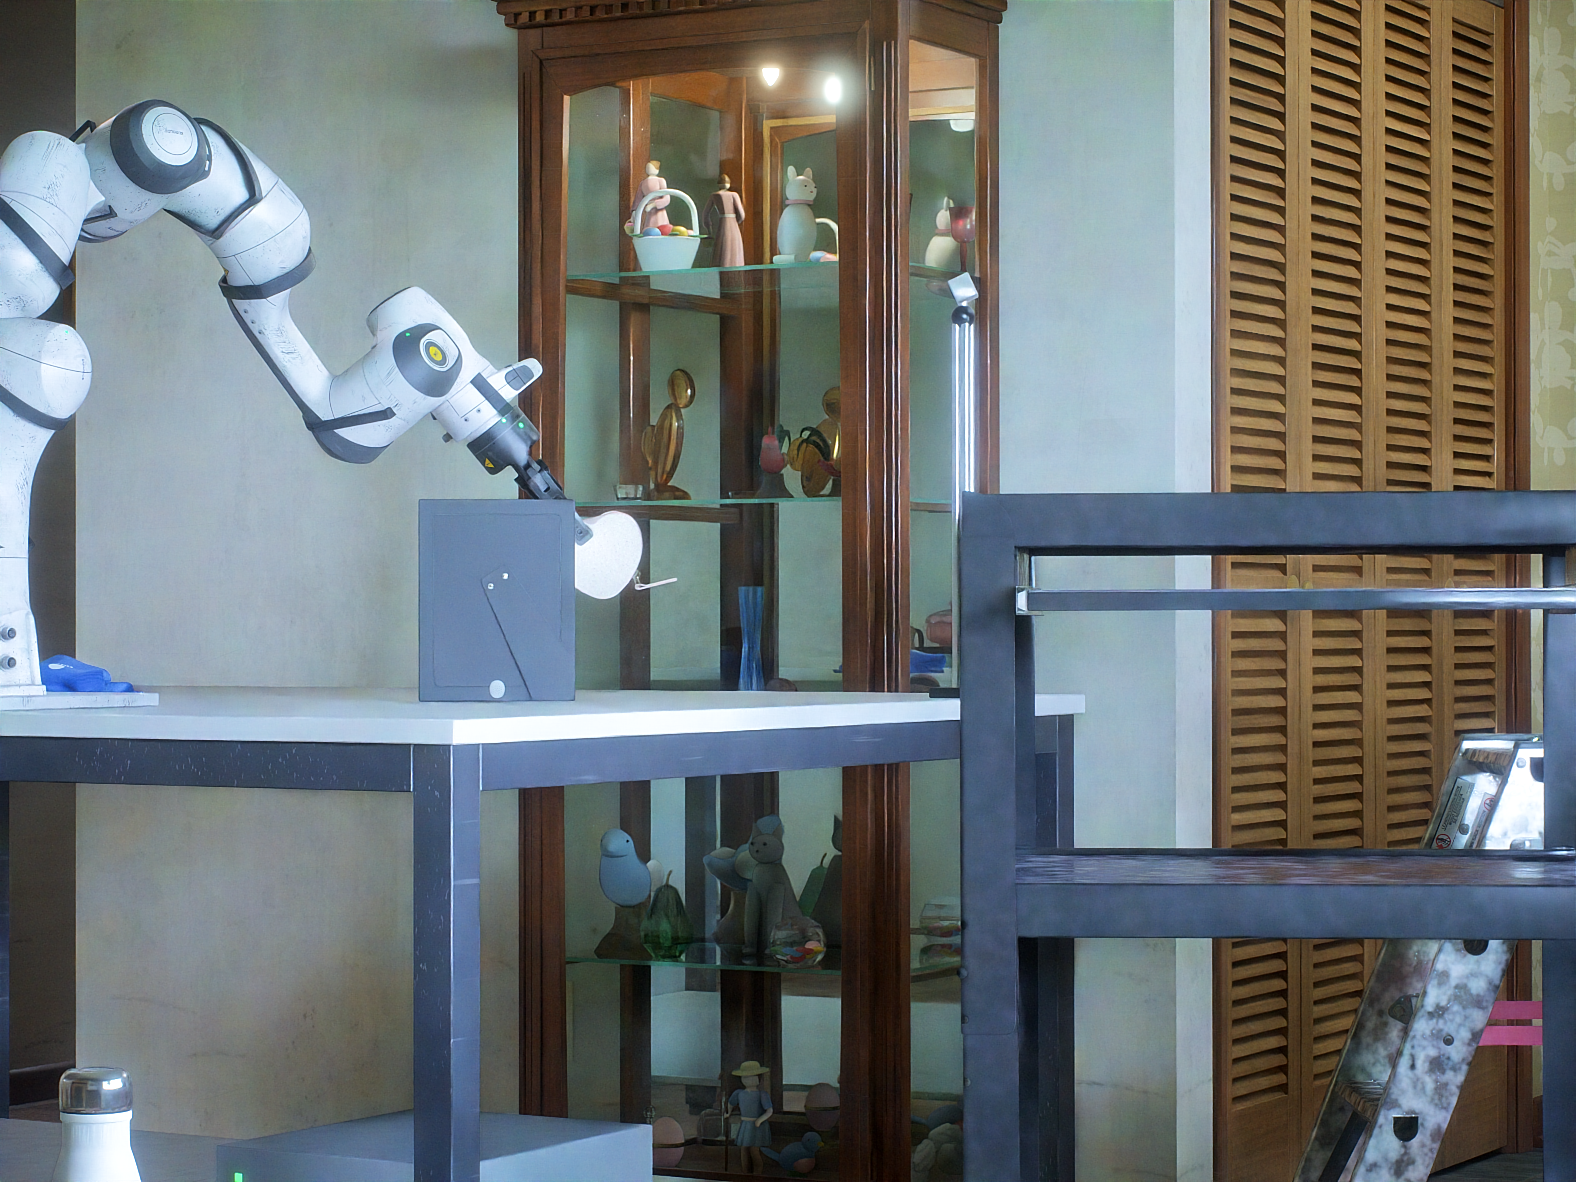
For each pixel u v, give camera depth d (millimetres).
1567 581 3957
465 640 4192
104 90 5863
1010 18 5103
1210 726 5080
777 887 5083
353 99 5632
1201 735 5053
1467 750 5276
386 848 5595
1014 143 5099
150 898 5809
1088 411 5043
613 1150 4015
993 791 3700
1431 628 6317
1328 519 3674
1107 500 3695
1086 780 5041
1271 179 5715
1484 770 5246
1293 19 5786
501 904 5495
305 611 5669
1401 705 6220
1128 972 5009
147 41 5822
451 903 3449
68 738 3682
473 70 5528
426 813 3463
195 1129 5764
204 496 5763
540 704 4046
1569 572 3937
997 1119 3700
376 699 4314
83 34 5884
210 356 5759
